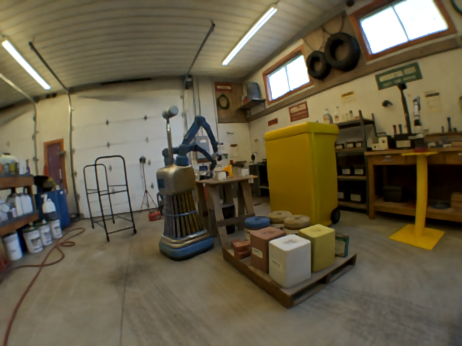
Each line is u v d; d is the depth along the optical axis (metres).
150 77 4.962
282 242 1.234
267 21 3.043
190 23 2.942
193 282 1.515
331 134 2.326
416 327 0.516
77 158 4.293
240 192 2.605
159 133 5.120
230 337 0.875
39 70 2.681
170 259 1.997
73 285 1.347
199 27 3.115
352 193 2.758
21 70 2.304
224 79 5.810
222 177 2.266
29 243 1.931
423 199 1.325
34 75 2.648
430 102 1.544
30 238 1.948
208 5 2.487
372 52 2.196
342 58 2.698
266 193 5.650
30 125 3.618
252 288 1.351
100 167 4.558
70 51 2.633
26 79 2.697
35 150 3.712
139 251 2.249
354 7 2.038
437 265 0.867
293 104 4.191
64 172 4.189
